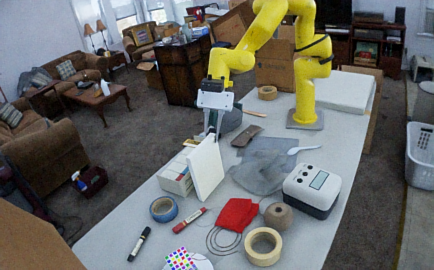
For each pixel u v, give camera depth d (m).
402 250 1.178
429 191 1.454
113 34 5.487
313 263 0.614
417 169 1.429
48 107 3.765
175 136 2.709
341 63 3.403
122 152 2.617
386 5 2.929
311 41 0.958
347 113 1.205
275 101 1.437
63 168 2.159
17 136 2.401
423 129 2.001
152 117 3.190
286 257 0.649
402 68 3.242
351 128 1.094
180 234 0.782
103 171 2.215
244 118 1.333
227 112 1.183
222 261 0.676
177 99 3.247
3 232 0.364
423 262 1.070
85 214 1.901
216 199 0.890
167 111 3.258
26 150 1.751
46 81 3.888
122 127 3.105
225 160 1.068
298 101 1.145
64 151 2.069
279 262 0.641
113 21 5.390
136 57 4.974
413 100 2.488
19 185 1.487
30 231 0.472
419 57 2.866
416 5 2.654
